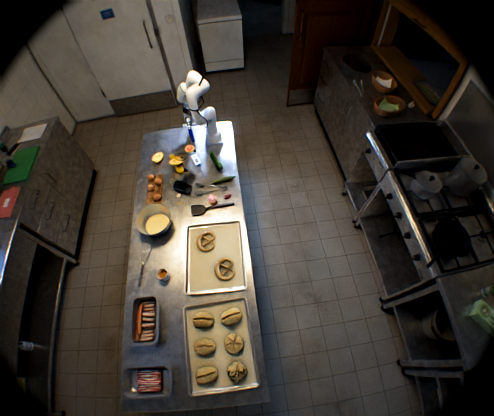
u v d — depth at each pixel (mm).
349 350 1939
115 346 2046
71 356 2007
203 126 2007
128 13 2371
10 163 1880
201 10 3380
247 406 1790
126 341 1249
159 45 2804
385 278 2012
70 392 1856
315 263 2318
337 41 2669
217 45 3543
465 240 1383
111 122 3505
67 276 2381
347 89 2260
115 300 2246
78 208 2507
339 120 2553
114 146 3246
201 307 1316
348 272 2257
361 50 2521
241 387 1114
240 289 1335
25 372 1717
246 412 1769
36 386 1666
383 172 1770
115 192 2861
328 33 2576
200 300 1337
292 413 1746
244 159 2991
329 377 1853
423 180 1512
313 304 2140
